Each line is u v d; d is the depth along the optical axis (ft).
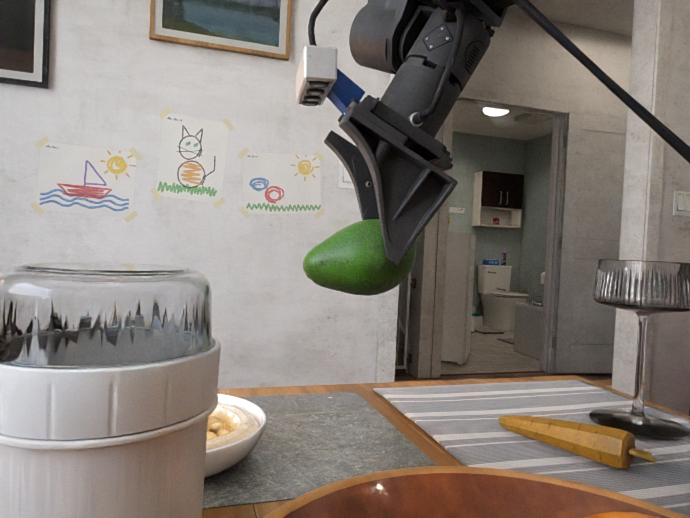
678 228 7.714
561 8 12.032
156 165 5.471
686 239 7.770
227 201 5.707
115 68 5.316
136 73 5.378
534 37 12.485
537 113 12.781
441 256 11.892
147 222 5.465
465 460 1.362
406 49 1.468
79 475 0.643
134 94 5.380
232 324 5.773
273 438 1.477
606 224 12.992
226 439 1.213
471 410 1.803
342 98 1.347
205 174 5.623
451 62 1.172
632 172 7.743
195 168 5.589
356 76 6.104
